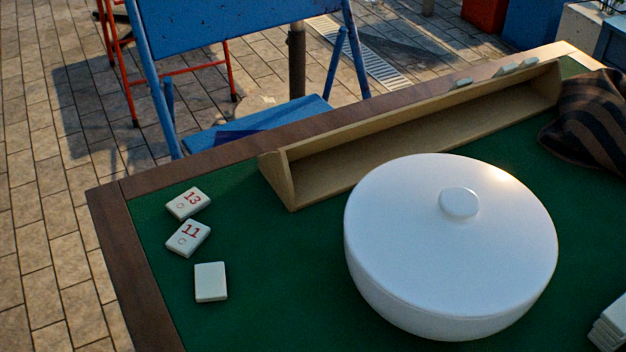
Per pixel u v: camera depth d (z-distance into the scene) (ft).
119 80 6.810
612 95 1.945
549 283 1.545
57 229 4.767
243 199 1.797
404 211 1.337
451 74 2.462
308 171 1.876
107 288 4.288
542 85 2.298
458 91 1.940
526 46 7.609
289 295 1.504
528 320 1.444
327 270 1.577
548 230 1.329
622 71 5.599
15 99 6.459
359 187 1.444
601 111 1.892
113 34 5.469
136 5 2.807
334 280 1.549
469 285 1.180
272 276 1.554
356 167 1.899
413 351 1.371
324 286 1.532
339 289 1.525
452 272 1.201
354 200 1.403
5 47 7.602
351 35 3.537
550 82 2.249
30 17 8.445
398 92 2.324
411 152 1.972
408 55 7.458
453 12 8.704
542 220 1.352
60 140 5.808
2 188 5.162
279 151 1.646
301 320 1.440
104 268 4.449
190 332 1.395
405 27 8.163
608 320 1.297
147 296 1.474
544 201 1.823
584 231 1.713
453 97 1.962
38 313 4.038
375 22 8.261
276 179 1.762
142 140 5.838
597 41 5.736
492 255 1.233
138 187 1.820
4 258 4.453
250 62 7.193
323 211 1.765
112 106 6.343
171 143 3.029
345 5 3.475
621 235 1.698
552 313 1.461
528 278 1.205
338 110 2.205
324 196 1.790
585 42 6.525
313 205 1.785
